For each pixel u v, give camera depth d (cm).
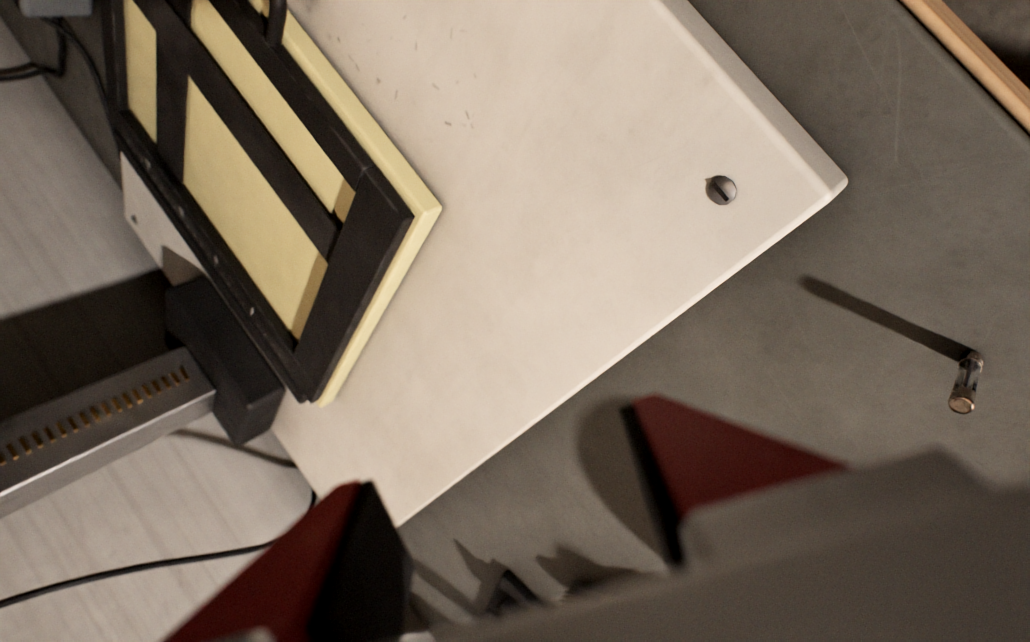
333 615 6.1
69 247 63.7
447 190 28.4
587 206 23.4
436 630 60.1
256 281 43.8
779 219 18.7
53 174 66.9
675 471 6.0
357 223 29.7
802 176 17.7
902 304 19.6
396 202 27.5
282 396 53.3
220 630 5.8
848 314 20.9
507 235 26.9
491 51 23.4
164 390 51.2
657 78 19.4
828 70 18.3
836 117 18.7
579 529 36.8
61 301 60.7
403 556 8.3
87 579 41.7
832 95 18.5
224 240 44.6
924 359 19.9
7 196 63.2
